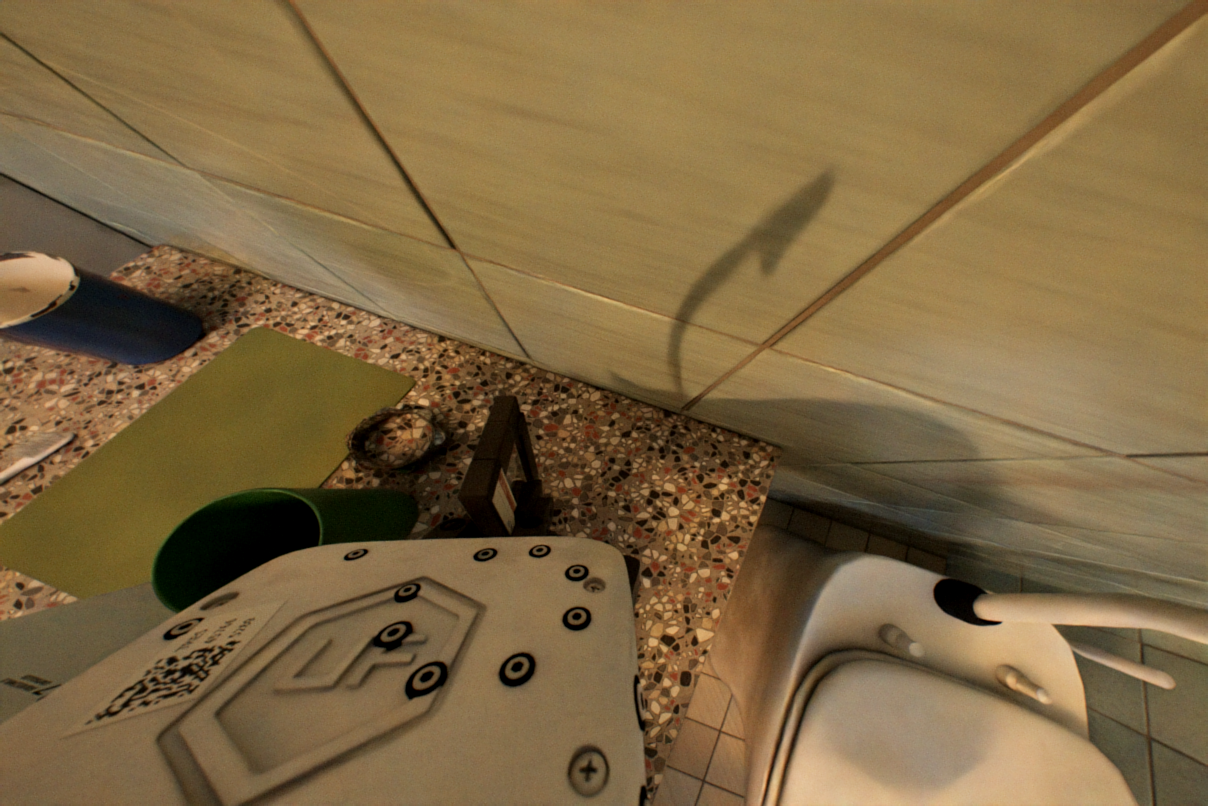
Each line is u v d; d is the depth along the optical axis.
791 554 0.617
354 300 0.301
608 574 0.081
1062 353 0.090
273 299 0.318
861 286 0.091
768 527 0.786
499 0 0.057
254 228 0.207
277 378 0.285
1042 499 0.202
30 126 0.173
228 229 0.226
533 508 0.147
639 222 0.095
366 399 0.282
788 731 0.351
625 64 0.060
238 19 0.077
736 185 0.075
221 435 0.264
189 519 0.158
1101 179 0.053
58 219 0.319
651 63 0.059
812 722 0.338
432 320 0.277
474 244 0.137
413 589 0.072
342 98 0.088
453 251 0.152
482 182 0.101
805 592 0.444
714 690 0.682
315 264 0.237
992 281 0.076
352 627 0.063
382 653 0.057
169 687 0.051
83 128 0.155
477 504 0.099
